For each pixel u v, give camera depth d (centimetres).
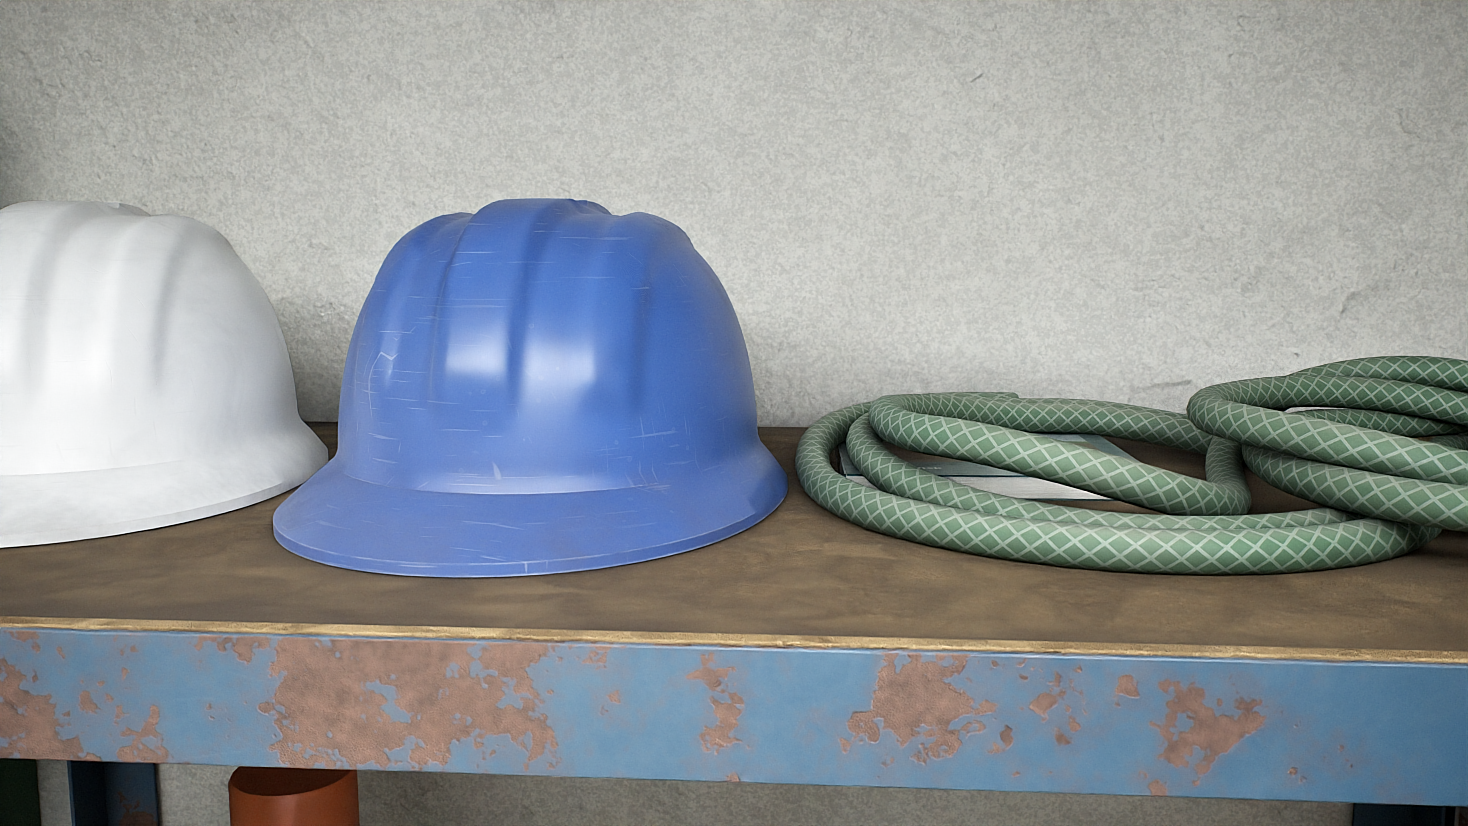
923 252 80.6
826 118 79.9
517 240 51.8
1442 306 78.6
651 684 39.0
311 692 39.9
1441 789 37.5
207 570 46.9
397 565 46.0
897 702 38.4
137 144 83.6
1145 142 78.6
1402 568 47.1
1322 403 65.9
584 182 81.6
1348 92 77.3
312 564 47.8
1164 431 69.2
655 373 52.4
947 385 81.7
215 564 47.8
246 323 62.3
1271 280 79.2
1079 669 37.9
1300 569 46.2
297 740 40.1
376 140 82.3
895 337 81.5
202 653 40.0
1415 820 82.2
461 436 50.2
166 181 83.8
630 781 87.1
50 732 40.8
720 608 42.2
